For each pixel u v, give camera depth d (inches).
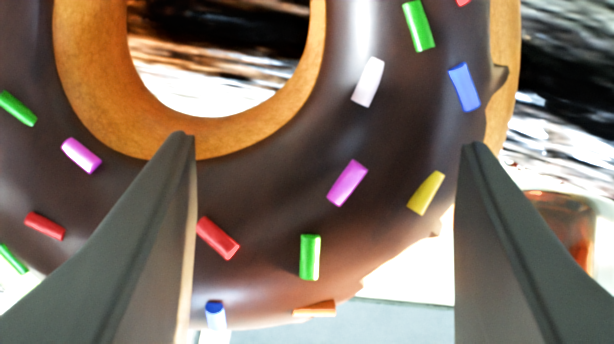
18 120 4.89
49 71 4.93
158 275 3.42
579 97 5.70
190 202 4.11
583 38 5.71
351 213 4.58
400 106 4.42
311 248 4.56
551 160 6.15
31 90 4.90
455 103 4.43
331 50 4.56
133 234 3.31
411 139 4.47
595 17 5.72
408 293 15.38
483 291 3.63
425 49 4.32
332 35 4.54
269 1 5.92
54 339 2.74
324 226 4.58
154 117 5.26
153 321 3.37
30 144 4.89
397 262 4.99
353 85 4.49
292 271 4.64
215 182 4.68
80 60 5.11
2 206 4.96
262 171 4.65
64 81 5.05
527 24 5.75
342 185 4.52
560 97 5.72
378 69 4.39
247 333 16.14
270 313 4.82
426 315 15.45
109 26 5.31
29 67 4.88
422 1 4.26
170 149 3.95
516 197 3.64
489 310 3.53
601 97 5.67
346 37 4.47
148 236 3.33
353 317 15.77
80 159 4.83
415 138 4.47
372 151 4.51
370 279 5.02
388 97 4.42
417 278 14.57
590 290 3.05
